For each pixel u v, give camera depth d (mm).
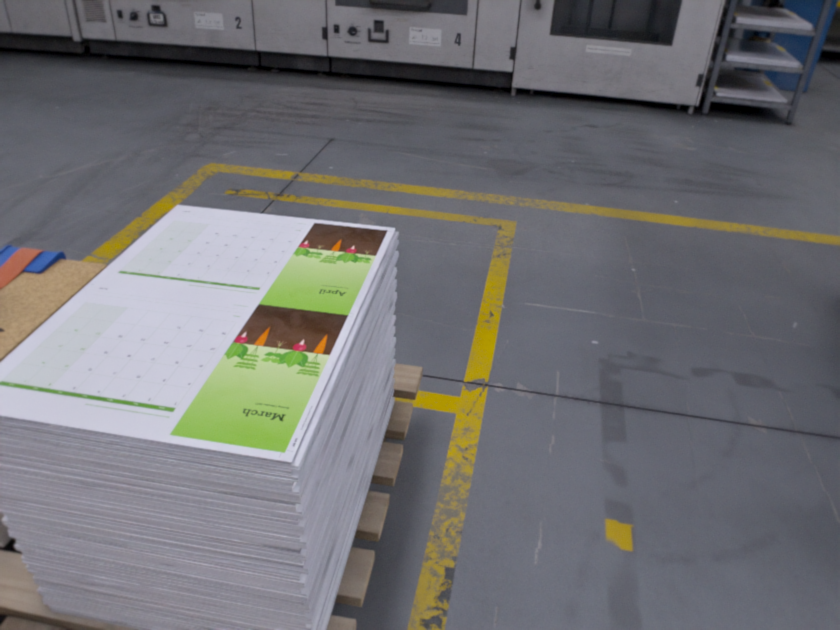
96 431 572
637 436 1253
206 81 3202
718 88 3126
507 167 2392
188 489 592
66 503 636
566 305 1631
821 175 2481
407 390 1121
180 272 800
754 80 3306
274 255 844
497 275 1738
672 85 3005
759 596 974
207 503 601
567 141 2663
